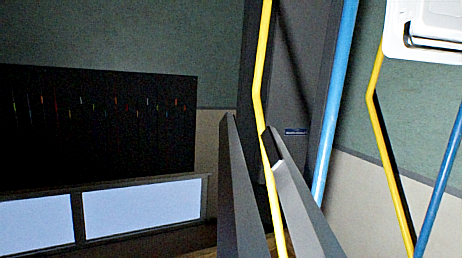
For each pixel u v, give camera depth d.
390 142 1.001
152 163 2.089
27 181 1.742
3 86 1.552
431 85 0.861
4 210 1.793
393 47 0.438
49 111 1.688
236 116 2.294
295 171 0.148
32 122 1.664
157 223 2.340
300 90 2.322
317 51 2.265
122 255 2.018
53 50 1.612
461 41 0.459
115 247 2.099
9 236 1.851
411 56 0.450
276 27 2.105
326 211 1.335
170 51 1.916
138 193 2.183
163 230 2.336
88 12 1.636
